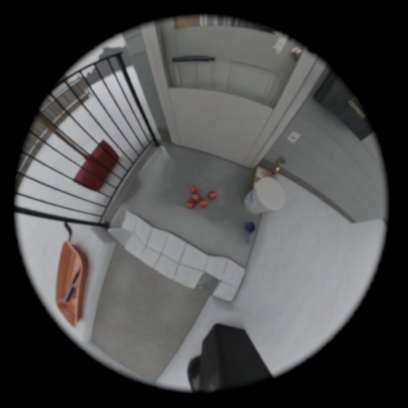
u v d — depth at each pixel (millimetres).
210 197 829
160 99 594
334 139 313
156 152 1054
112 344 385
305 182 738
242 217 834
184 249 739
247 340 345
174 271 660
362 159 234
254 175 885
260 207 647
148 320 550
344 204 585
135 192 905
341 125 227
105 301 567
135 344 435
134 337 466
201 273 657
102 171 695
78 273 518
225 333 395
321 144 395
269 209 579
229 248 760
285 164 717
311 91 214
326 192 654
